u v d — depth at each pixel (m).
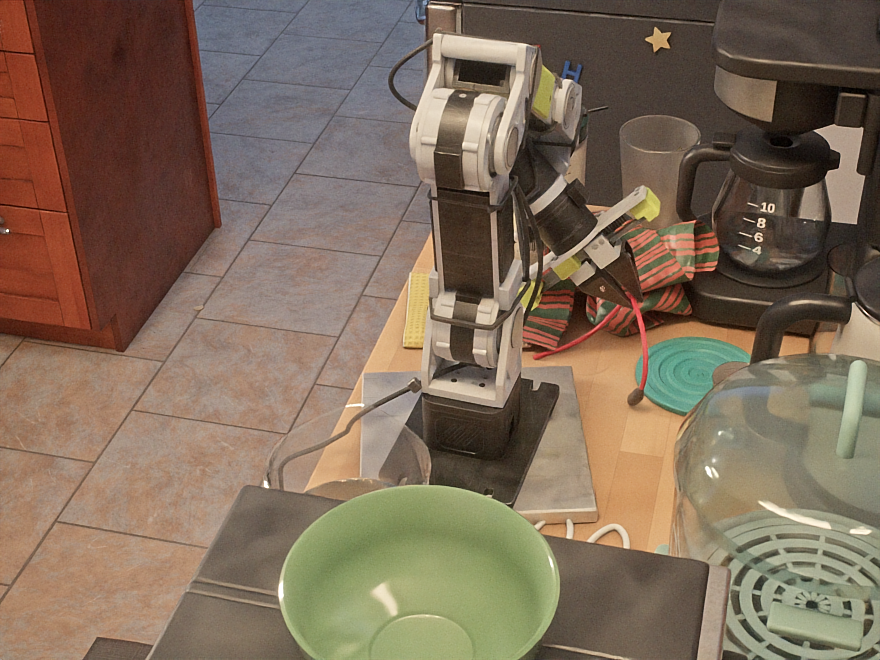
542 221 1.316
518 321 1.228
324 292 3.178
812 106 1.328
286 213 3.471
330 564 0.783
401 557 0.805
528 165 1.301
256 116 3.910
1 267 2.854
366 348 2.998
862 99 1.285
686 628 0.787
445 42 1.110
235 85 4.079
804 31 1.333
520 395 1.296
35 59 2.524
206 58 4.236
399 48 4.264
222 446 2.741
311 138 3.795
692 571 0.824
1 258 2.839
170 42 3.026
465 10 2.777
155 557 2.495
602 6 2.698
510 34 2.782
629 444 1.321
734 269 1.483
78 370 2.956
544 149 1.339
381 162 3.675
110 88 2.780
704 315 1.466
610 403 1.373
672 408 1.355
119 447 2.746
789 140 1.455
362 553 0.798
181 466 2.695
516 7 2.749
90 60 2.684
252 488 0.892
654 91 2.774
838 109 1.298
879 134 1.309
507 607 0.778
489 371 1.269
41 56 2.516
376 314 3.102
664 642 0.779
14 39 2.509
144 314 3.080
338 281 3.214
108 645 2.317
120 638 2.340
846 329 1.158
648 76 2.758
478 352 1.208
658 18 2.688
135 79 2.884
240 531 0.860
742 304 1.444
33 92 2.566
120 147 2.858
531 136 1.336
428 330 1.233
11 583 2.452
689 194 1.482
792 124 1.342
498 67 1.187
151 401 2.864
